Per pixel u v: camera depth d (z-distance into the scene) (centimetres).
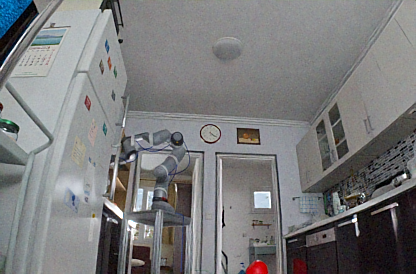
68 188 92.8
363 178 253.9
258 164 550.0
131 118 381.2
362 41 241.5
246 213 524.4
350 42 245.2
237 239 498.2
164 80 317.0
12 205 76.5
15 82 101.0
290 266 284.7
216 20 235.6
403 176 132.9
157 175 200.4
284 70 293.4
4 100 96.2
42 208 77.4
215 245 315.5
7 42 17.1
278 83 315.0
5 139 62.1
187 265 181.4
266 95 337.9
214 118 385.1
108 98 139.4
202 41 260.1
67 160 91.9
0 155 66.6
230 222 513.8
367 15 211.4
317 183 306.7
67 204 91.6
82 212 106.8
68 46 112.3
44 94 98.7
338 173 275.3
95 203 124.2
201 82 319.2
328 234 211.7
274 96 339.0
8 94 97.8
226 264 465.1
